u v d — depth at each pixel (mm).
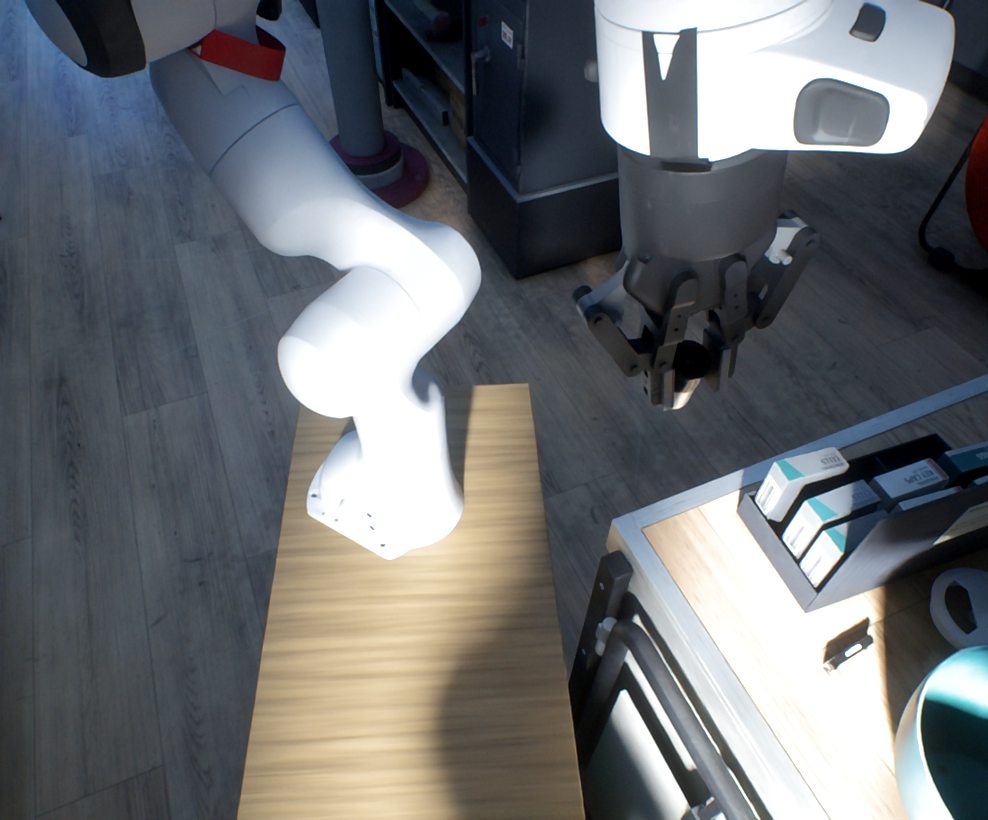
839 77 231
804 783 570
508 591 874
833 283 2264
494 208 2250
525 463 999
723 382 420
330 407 632
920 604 667
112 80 3230
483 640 834
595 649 803
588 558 1640
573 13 1720
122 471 1812
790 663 633
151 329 2155
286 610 860
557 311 2191
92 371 2043
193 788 1335
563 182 2084
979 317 2154
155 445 1866
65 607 1573
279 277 2310
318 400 625
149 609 1568
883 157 2745
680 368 411
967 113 2960
